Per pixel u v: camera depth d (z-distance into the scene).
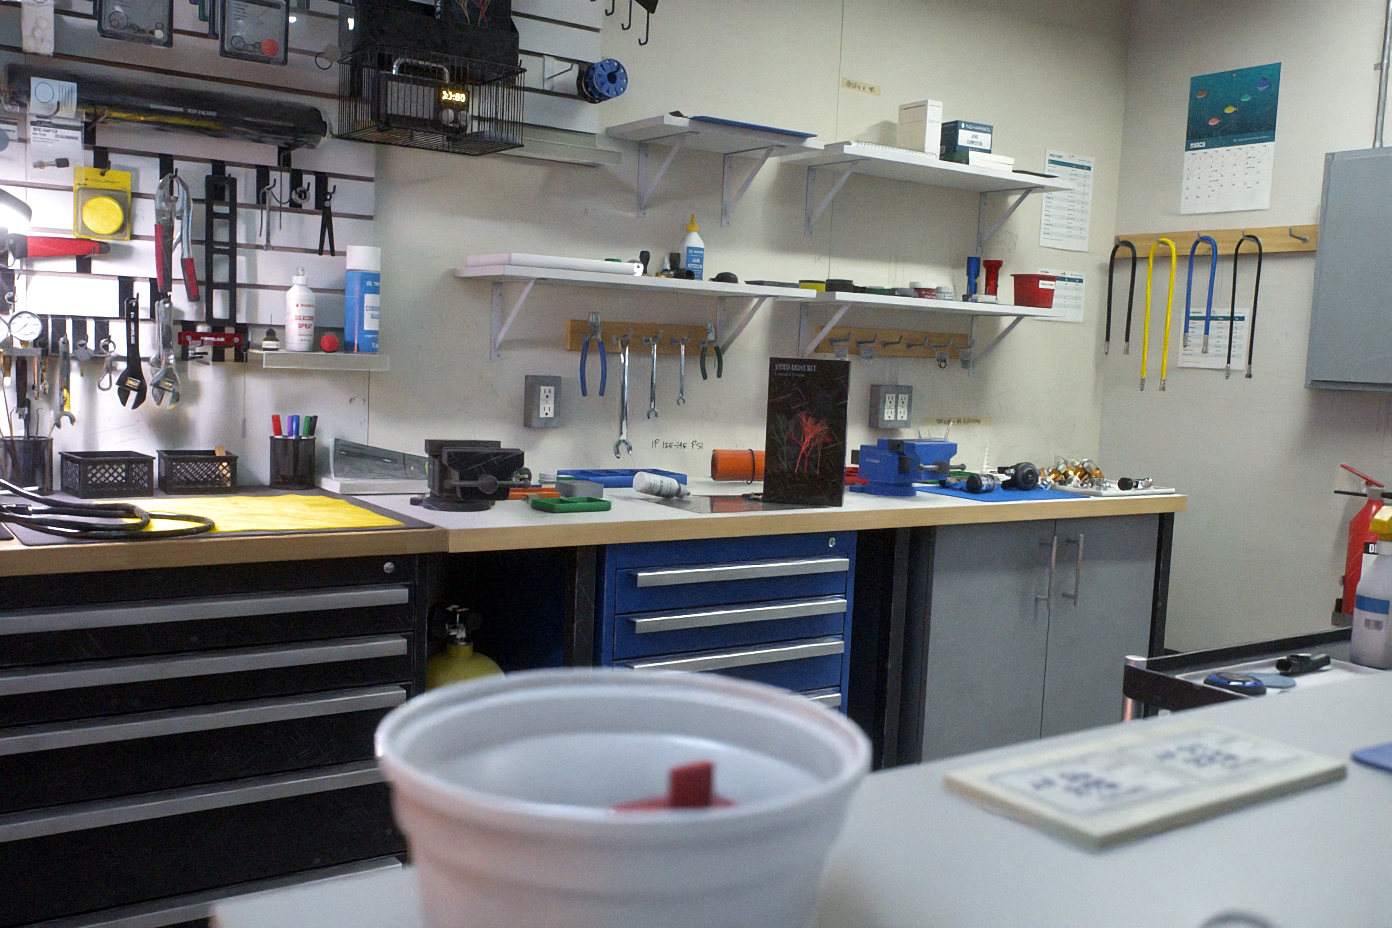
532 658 2.593
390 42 2.509
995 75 3.615
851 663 3.057
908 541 2.771
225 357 2.504
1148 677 1.562
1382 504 3.242
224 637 1.977
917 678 2.876
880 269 3.451
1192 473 3.764
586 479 2.813
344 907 0.391
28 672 1.814
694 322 3.133
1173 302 3.805
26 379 2.250
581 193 2.924
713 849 0.319
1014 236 3.725
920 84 3.462
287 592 2.024
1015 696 3.026
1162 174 3.828
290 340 2.507
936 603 2.846
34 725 1.840
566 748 0.436
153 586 1.911
